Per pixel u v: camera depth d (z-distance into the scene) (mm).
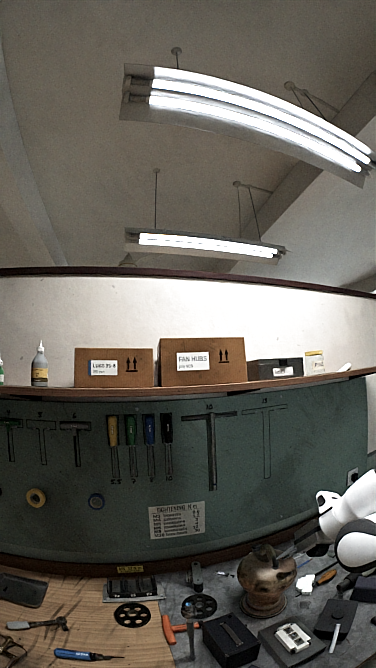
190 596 509
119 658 219
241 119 712
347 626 210
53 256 2468
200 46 738
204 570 670
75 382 600
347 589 387
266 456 868
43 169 1520
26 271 805
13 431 671
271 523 806
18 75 681
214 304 974
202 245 1704
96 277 881
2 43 412
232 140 1455
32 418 700
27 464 657
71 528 636
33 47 536
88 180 1755
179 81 575
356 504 319
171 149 1538
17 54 536
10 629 194
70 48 631
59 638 242
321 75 808
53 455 691
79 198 1955
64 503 656
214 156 1618
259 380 744
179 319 925
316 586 459
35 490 613
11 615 259
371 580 339
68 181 1719
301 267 3608
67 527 633
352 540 233
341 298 1177
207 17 545
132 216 2328
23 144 1216
